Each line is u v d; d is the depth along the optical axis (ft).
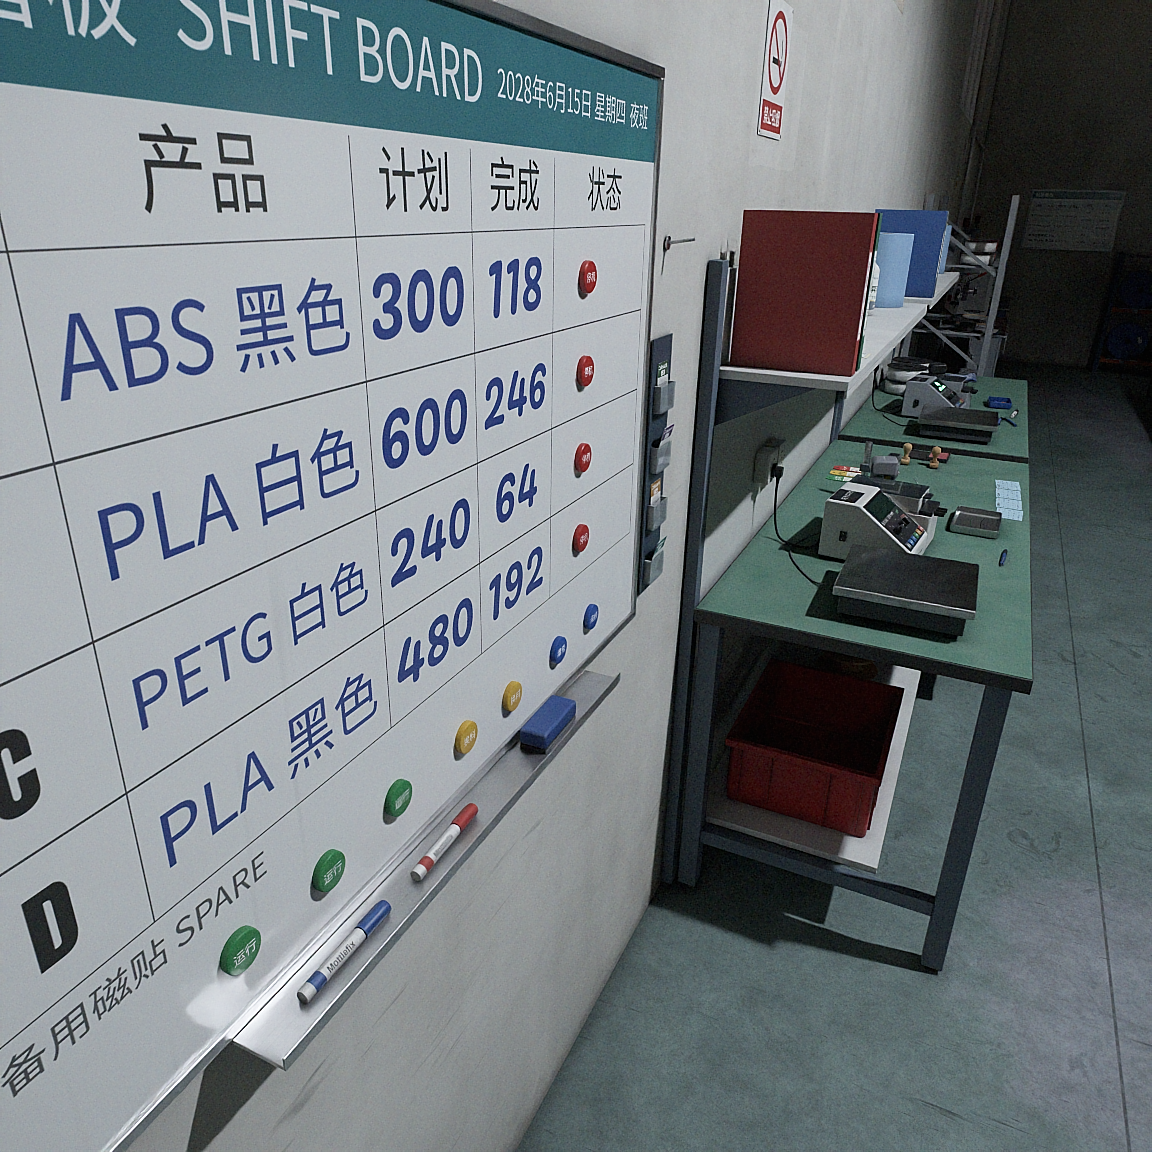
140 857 2.277
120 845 2.211
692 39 4.823
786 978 6.939
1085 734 10.262
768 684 8.782
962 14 17.362
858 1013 6.654
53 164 1.742
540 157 3.454
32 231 1.730
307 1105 3.329
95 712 2.070
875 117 10.554
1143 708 10.828
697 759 7.276
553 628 4.446
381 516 2.948
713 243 5.827
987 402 13.926
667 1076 6.141
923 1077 6.177
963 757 9.779
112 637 2.074
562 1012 5.985
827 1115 5.904
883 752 7.451
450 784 3.755
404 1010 3.896
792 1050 6.351
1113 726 10.435
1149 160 31.149
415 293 2.888
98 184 1.834
